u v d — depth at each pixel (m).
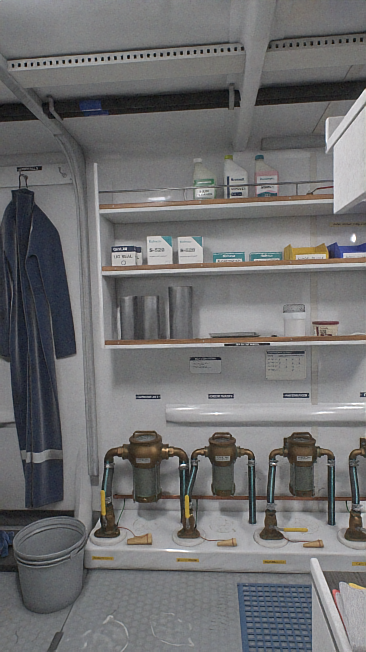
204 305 2.080
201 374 2.106
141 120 1.738
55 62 1.264
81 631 1.509
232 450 1.949
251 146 1.988
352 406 2.055
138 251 1.946
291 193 2.009
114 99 1.512
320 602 0.623
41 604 1.593
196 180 1.879
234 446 1.971
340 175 0.500
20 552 1.707
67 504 2.211
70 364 2.155
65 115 1.584
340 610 0.574
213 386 2.106
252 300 2.060
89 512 2.171
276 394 2.084
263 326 2.065
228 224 2.042
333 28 1.173
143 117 1.710
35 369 2.072
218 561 1.806
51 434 2.174
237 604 1.620
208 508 2.154
